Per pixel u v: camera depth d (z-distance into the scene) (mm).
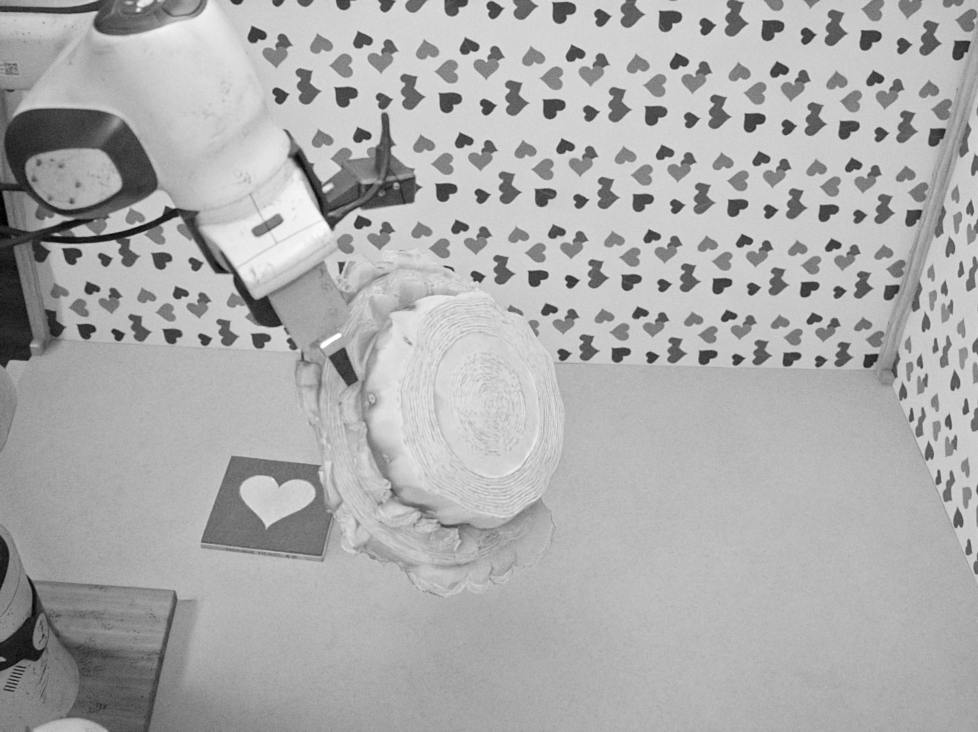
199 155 640
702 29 1381
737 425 1581
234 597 1178
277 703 1075
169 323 1495
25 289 1403
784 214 1553
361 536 788
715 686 1195
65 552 1175
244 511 1273
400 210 1456
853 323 1682
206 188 656
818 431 1596
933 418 1555
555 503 1397
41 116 616
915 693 1222
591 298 1582
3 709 914
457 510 822
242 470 1329
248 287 651
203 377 1475
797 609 1309
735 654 1238
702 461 1507
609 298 1587
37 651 938
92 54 603
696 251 1565
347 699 1098
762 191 1527
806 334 1680
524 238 1510
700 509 1429
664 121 1444
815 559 1383
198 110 624
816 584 1347
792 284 1623
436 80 1362
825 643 1269
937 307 1564
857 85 1458
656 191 1501
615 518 1392
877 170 1536
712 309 1626
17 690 924
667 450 1515
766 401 1637
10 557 889
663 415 1575
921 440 1591
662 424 1558
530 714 1125
